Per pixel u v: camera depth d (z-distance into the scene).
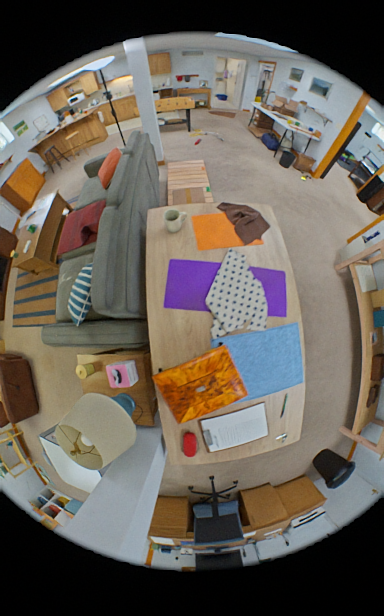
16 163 1.031
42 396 1.233
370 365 1.006
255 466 1.111
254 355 0.639
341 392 1.241
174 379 0.500
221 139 1.959
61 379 1.294
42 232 1.183
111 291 0.629
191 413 0.477
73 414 0.361
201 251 0.724
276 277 0.700
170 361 0.641
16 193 1.272
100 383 0.755
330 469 0.696
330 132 0.905
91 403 0.444
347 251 1.400
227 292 0.684
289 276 0.704
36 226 1.132
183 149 1.887
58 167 2.029
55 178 1.928
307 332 1.386
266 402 0.602
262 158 1.866
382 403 0.831
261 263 0.715
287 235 1.575
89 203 1.194
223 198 1.659
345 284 1.477
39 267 1.463
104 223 0.635
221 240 0.733
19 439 0.951
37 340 1.365
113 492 0.228
